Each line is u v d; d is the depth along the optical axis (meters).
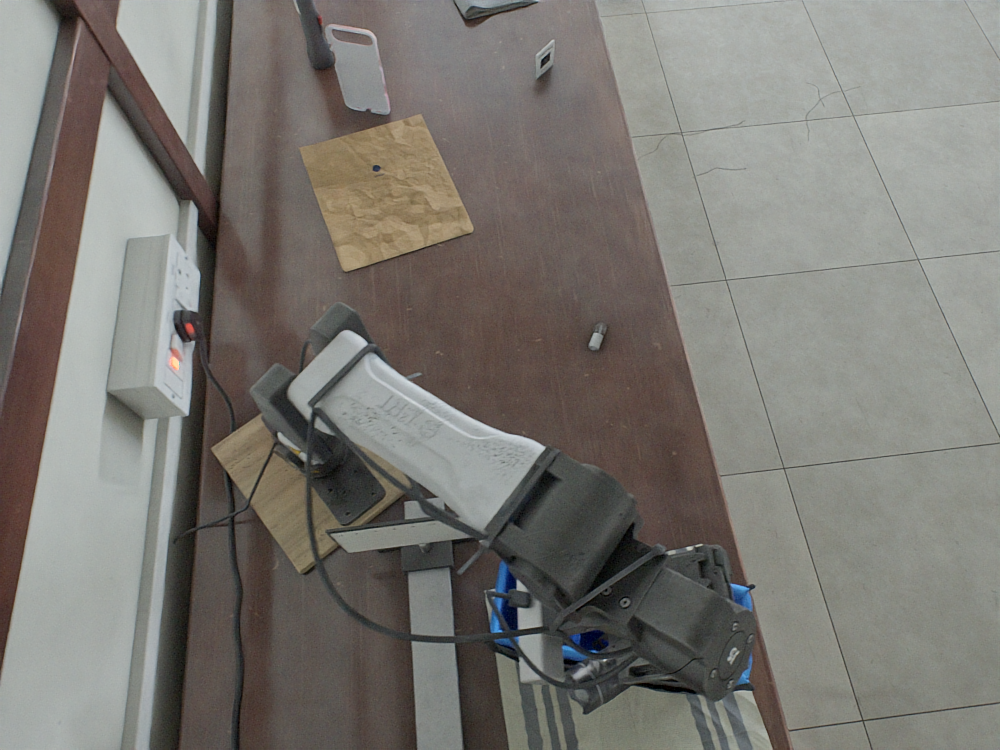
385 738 0.800
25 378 0.615
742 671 0.428
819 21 2.600
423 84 1.252
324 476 0.901
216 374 0.999
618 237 1.109
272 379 0.483
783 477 1.834
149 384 0.787
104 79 0.821
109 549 0.758
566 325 1.038
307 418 0.508
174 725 0.861
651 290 1.066
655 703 0.816
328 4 1.342
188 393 0.875
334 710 0.812
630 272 1.080
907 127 2.373
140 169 0.936
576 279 1.074
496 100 1.237
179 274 0.895
